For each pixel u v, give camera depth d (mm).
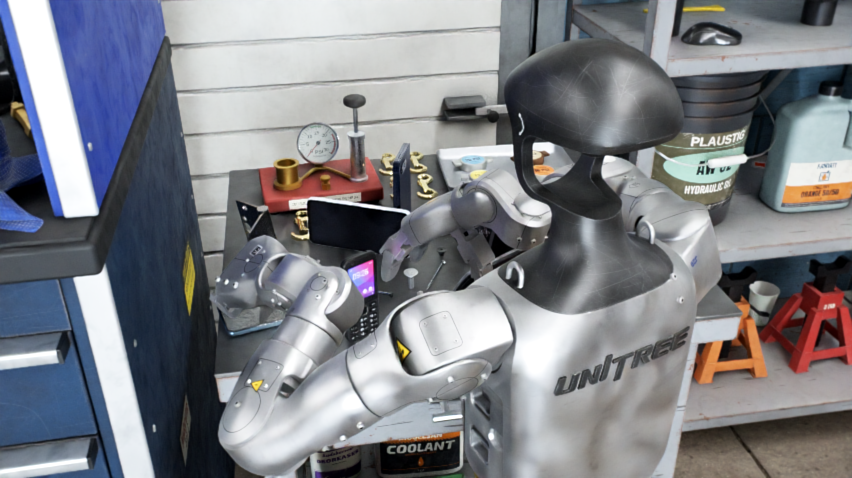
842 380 2097
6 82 1032
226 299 874
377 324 1038
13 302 780
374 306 1022
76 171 744
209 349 1513
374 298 1017
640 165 1591
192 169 1853
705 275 758
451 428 1134
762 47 1558
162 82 1229
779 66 1546
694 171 1727
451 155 1522
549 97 607
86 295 784
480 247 945
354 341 1025
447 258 1205
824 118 1772
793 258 2376
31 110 717
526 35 1842
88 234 745
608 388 691
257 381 718
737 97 1651
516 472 711
